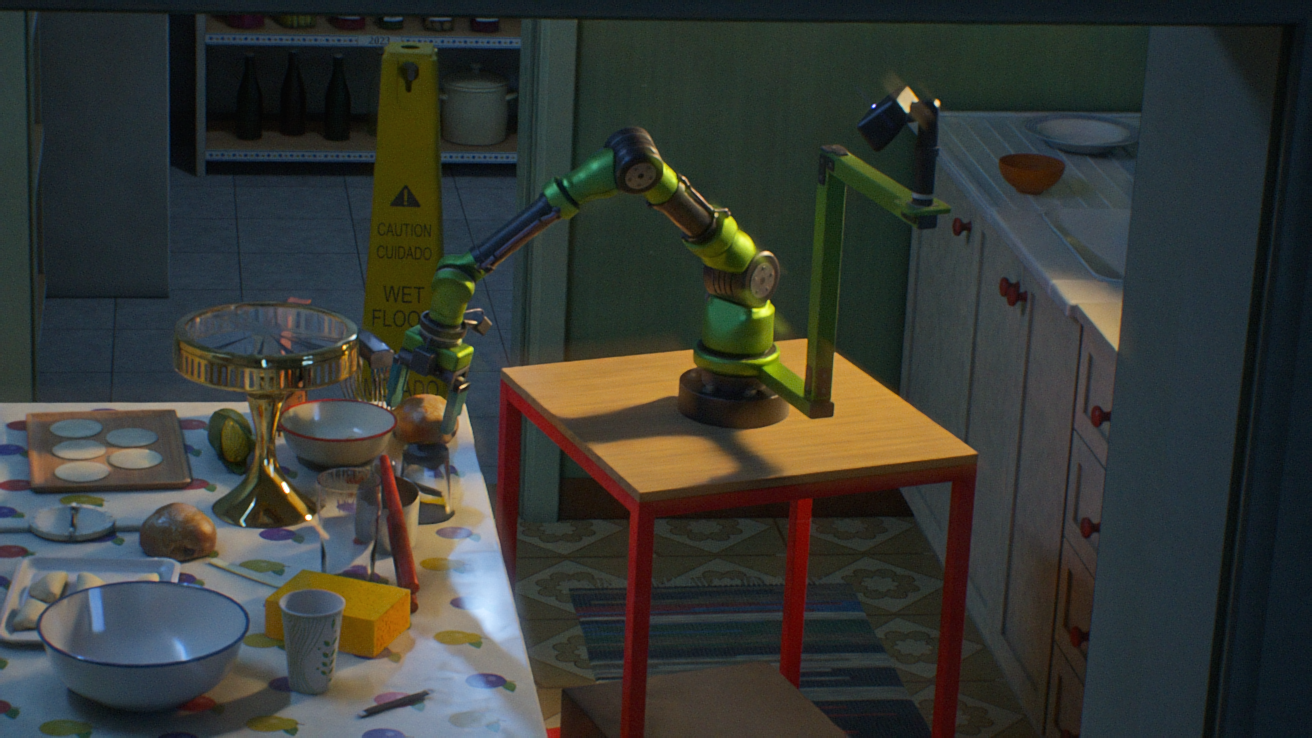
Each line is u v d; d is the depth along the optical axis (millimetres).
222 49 8977
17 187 6064
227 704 3885
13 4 1422
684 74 6264
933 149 4282
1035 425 5525
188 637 3991
